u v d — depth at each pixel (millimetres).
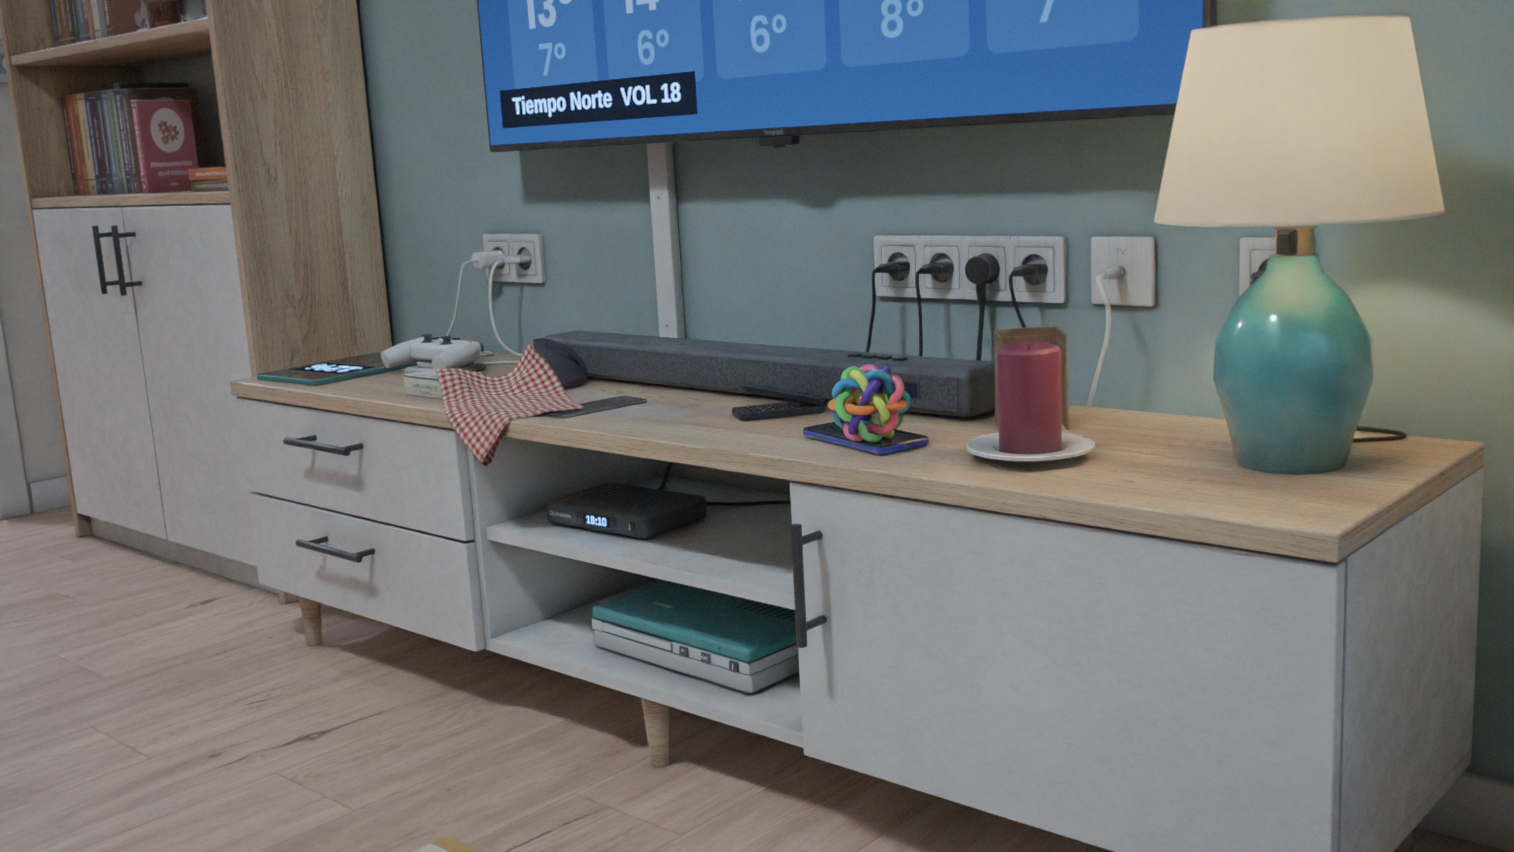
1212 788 1308
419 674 2293
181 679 2330
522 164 2482
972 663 1464
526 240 2497
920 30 1782
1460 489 1422
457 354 2243
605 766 1915
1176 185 1353
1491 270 1489
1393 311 1562
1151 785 1350
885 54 1823
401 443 2080
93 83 3209
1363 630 1248
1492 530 1534
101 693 2286
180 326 2774
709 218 2212
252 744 2052
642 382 2099
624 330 2385
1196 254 1700
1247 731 1274
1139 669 1336
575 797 1829
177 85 3052
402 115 2685
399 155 2714
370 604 2215
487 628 2051
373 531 2172
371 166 2748
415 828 1768
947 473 1465
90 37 3020
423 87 2628
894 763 1559
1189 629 1294
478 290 2627
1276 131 1270
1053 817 1431
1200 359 1720
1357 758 1266
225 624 2597
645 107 2121
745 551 1837
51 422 3563
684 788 1837
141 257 2831
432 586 2093
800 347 1959
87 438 3154
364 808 1830
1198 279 1704
